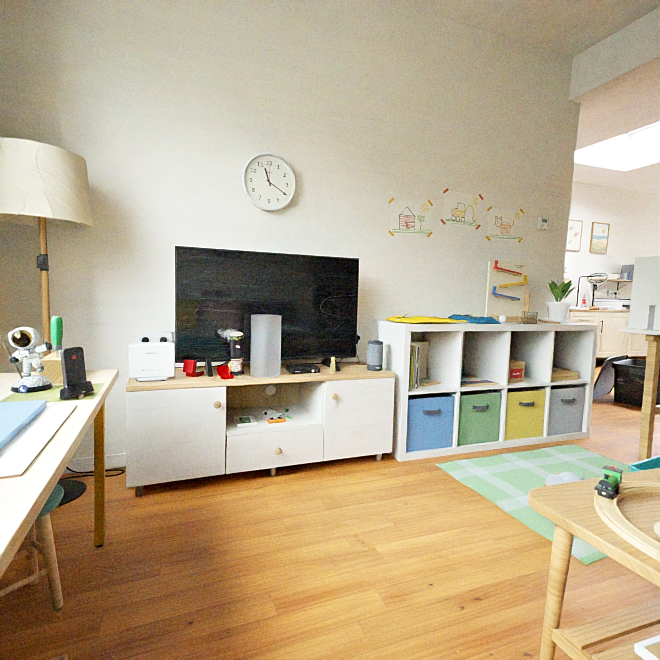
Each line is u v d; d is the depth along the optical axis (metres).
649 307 2.438
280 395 2.400
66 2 1.892
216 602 1.232
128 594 1.261
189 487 1.926
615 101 3.602
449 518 1.725
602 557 1.513
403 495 1.905
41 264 1.707
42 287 1.746
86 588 1.285
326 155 2.382
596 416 3.349
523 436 2.630
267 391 2.381
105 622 1.160
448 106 2.644
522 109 2.855
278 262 2.148
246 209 2.245
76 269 1.987
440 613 1.217
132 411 1.761
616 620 1.013
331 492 1.910
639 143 5.303
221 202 2.195
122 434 2.124
